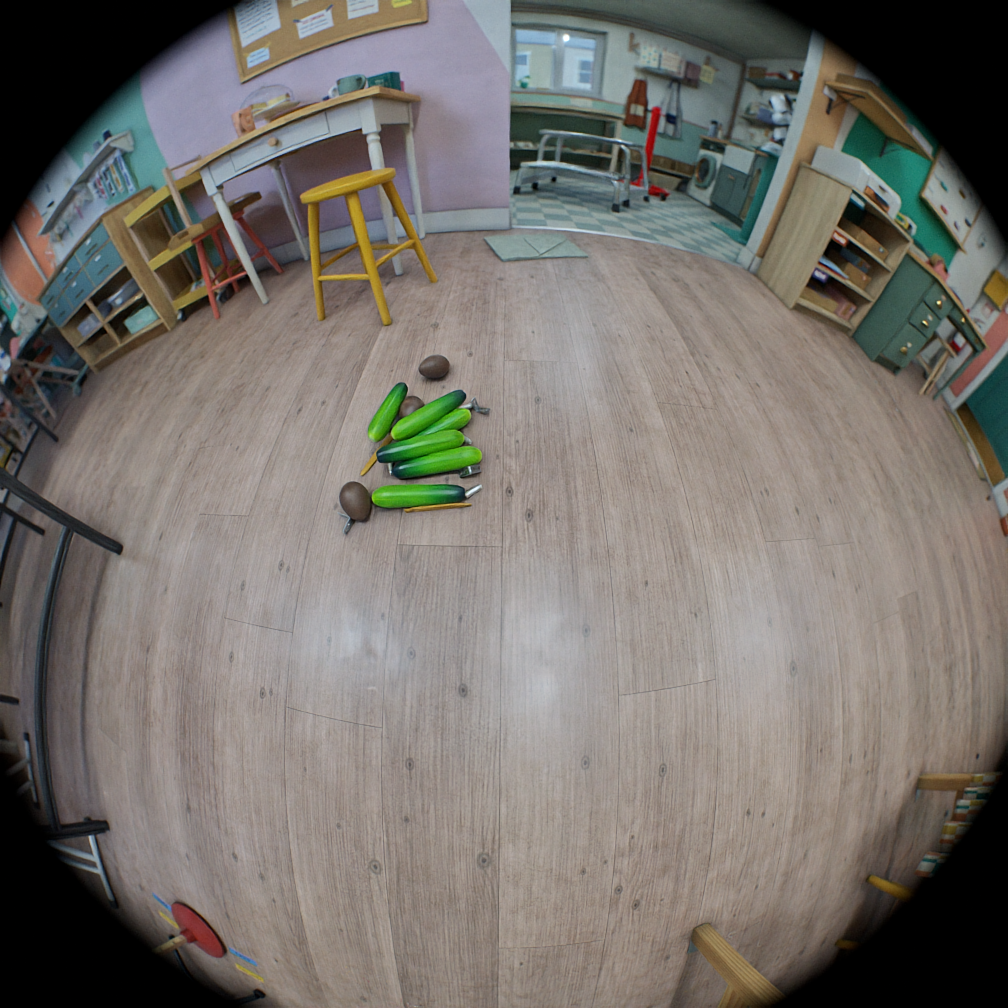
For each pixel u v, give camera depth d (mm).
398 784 387
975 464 749
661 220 1634
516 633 505
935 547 521
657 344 848
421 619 514
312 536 578
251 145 440
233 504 611
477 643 498
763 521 588
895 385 965
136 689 385
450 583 542
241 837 286
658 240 1363
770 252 1110
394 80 450
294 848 300
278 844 297
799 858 230
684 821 337
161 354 1017
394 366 792
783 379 823
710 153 1850
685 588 531
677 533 580
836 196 525
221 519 593
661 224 1570
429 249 1191
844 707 380
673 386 764
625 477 635
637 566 553
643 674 468
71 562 504
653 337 864
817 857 213
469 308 918
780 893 192
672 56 965
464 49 456
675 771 385
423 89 623
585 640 498
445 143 886
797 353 918
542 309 914
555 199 1719
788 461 664
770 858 254
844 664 425
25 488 209
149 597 494
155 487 638
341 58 390
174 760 332
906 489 634
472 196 1147
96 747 265
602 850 327
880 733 321
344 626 504
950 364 940
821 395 808
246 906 189
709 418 717
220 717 402
